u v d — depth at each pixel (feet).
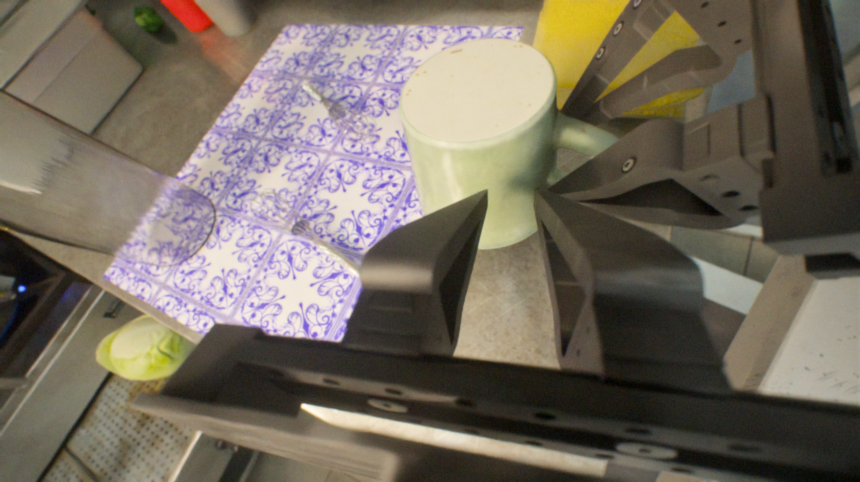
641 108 0.806
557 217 0.313
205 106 1.416
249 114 1.302
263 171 1.155
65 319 2.295
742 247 3.084
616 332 0.204
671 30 0.829
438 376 0.208
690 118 0.812
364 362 0.224
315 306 0.896
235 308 0.966
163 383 2.494
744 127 0.269
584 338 0.241
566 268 0.353
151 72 1.665
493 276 0.798
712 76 0.443
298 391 0.300
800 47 0.257
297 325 0.889
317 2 1.484
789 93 0.253
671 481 0.640
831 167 0.234
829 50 0.303
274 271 0.978
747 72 3.705
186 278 1.064
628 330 0.204
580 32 0.898
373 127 1.089
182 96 1.498
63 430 2.487
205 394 0.227
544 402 0.185
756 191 0.299
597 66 0.467
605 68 0.458
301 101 1.243
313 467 3.390
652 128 0.317
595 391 0.185
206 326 0.971
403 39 1.216
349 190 1.016
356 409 0.291
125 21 2.001
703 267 2.686
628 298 0.212
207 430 0.239
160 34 1.801
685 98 0.769
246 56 1.477
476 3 1.188
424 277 0.249
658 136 0.310
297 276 0.949
